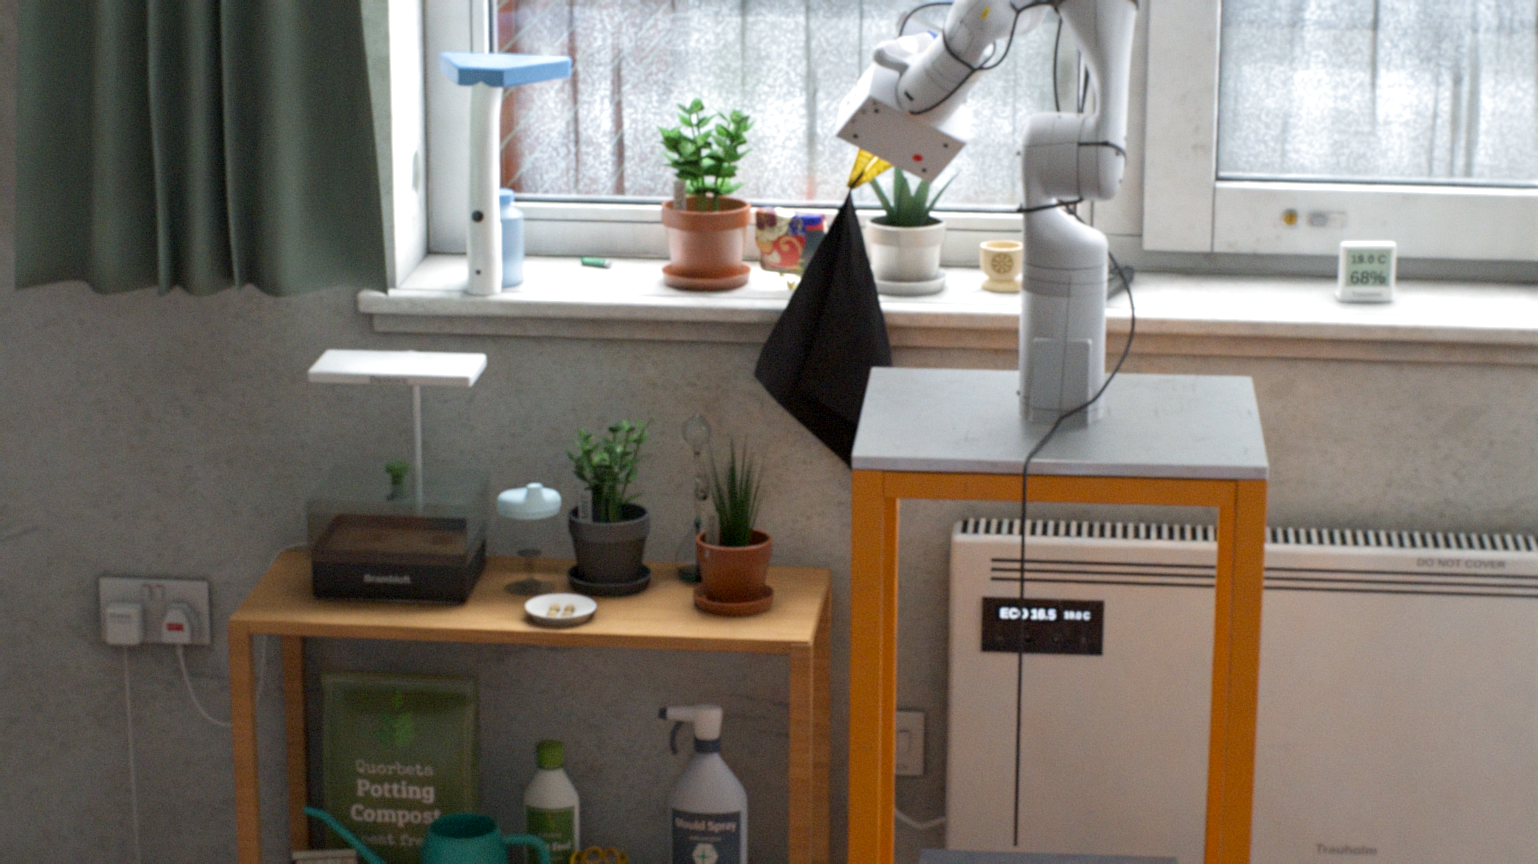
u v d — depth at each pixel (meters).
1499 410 4.272
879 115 4.114
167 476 4.478
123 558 4.515
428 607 4.226
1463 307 4.293
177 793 4.595
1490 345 4.239
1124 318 4.251
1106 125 3.699
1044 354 3.759
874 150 4.158
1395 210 4.406
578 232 4.547
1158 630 4.290
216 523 4.488
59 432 4.478
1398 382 4.276
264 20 4.128
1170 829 4.358
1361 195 4.406
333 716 4.418
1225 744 3.718
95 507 4.500
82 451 4.482
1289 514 4.335
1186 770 4.335
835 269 4.256
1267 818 4.340
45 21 4.172
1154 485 3.646
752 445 4.384
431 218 4.558
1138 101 4.424
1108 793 4.353
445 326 4.373
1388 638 4.262
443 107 4.522
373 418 4.428
